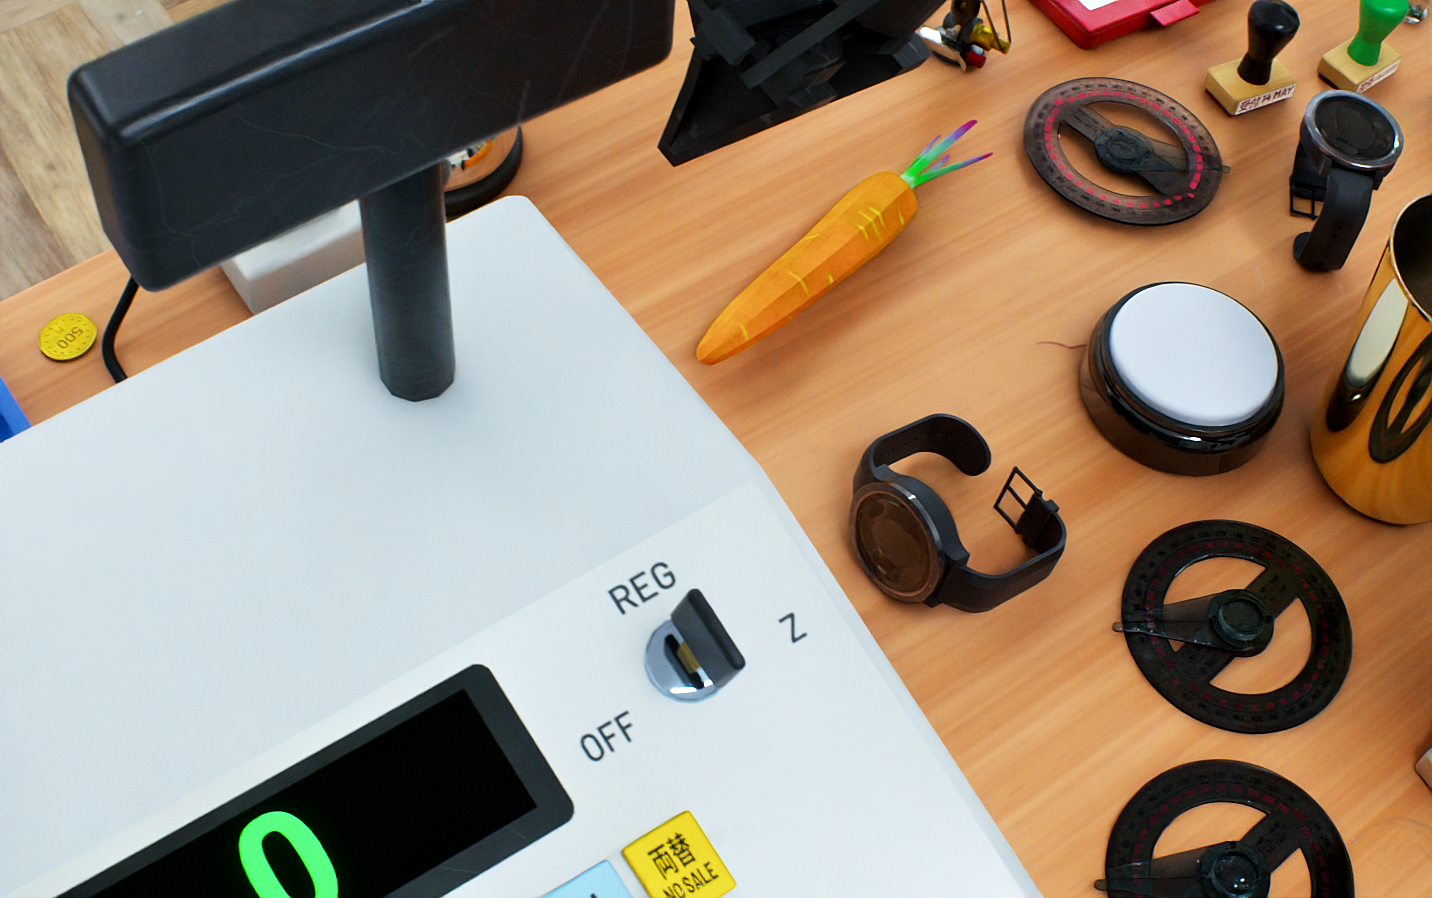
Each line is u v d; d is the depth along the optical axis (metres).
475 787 0.453
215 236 0.400
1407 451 0.696
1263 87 0.876
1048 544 0.717
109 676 0.452
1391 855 0.657
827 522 0.729
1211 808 0.665
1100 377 0.751
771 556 0.494
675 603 0.483
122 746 0.441
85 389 0.745
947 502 0.738
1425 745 0.685
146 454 0.492
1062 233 0.828
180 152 0.374
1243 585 0.724
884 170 0.844
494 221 0.548
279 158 0.394
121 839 0.428
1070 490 0.746
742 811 0.467
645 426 0.508
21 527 0.476
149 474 0.488
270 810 0.439
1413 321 0.650
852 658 0.489
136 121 0.363
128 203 0.377
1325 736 0.685
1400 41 0.933
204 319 0.770
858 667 0.488
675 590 0.484
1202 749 0.680
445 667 0.462
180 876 0.428
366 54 0.387
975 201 0.836
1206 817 0.663
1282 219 0.845
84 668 0.453
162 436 0.496
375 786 0.447
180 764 0.440
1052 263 0.817
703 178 0.833
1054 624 0.708
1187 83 0.896
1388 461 0.707
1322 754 0.681
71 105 0.372
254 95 0.376
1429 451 0.690
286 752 0.445
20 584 0.466
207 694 0.452
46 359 0.752
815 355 0.778
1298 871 0.652
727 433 0.510
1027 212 0.835
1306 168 0.860
